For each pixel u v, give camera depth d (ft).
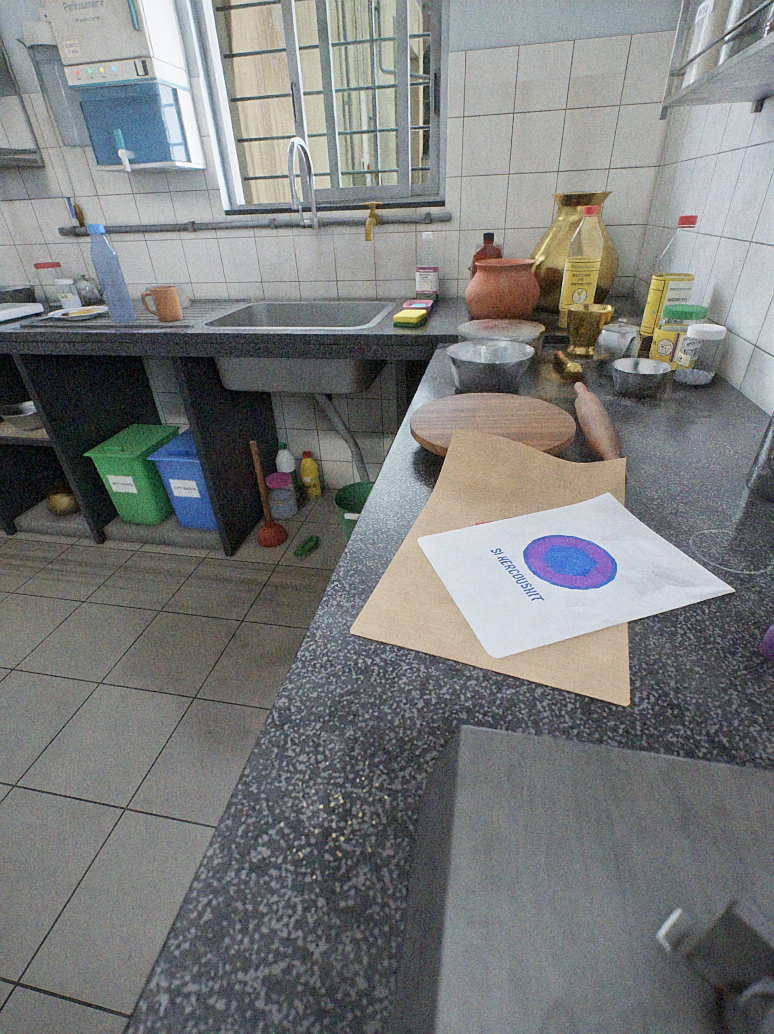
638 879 0.618
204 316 5.274
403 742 1.097
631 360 3.072
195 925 0.829
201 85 5.176
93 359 6.186
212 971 0.778
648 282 4.872
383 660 1.297
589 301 4.035
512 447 2.037
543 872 0.628
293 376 4.964
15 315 5.564
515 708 1.160
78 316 5.250
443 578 1.558
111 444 6.254
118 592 5.710
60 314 5.451
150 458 5.864
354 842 0.928
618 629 1.353
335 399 6.800
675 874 0.621
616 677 1.218
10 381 6.629
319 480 7.337
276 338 4.499
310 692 1.220
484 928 0.582
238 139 5.931
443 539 1.738
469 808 0.698
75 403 5.966
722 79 2.337
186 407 5.159
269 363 4.930
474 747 0.775
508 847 0.654
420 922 0.680
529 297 4.205
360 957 0.786
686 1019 0.512
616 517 1.815
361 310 5.734
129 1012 2.694
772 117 2.801
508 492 1.991
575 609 1.420
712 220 3.497
